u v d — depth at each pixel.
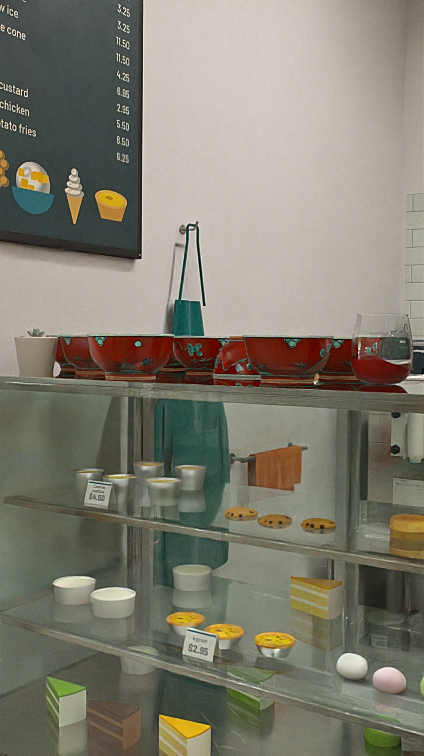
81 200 1.954
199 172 2.373
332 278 3.079
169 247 2.271
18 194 1.795
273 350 1.278
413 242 3.568
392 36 3.456
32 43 1.813
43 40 1.839
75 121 1.929
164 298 2.260
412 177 3.568
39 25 1.828
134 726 1.571
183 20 2.289
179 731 1.491
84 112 1.952
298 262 2.864
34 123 1.826
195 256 2.371
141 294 2.180
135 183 2.111
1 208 1.758
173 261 2.287
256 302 2.648
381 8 3.357
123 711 1.567
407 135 3.575
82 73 1.942
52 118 1.869
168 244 2.267
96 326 2.043
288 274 2.810
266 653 1.425
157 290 2.234
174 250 2.289
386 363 1.206
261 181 2.649
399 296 3.608
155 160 2.209
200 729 1.498
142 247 2.177
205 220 2.405
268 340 1.278
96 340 1.343
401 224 3.600
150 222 2.200
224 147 2.472
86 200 1.967
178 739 1.494
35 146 1.830
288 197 2.793
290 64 2.775
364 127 3.262
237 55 2.513
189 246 2.346
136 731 1.579
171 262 2.280
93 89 1.974
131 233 2.104
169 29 2.240
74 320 1.979
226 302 2.508
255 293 2.642
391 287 3.533
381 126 3.395
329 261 3.055
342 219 3.131
